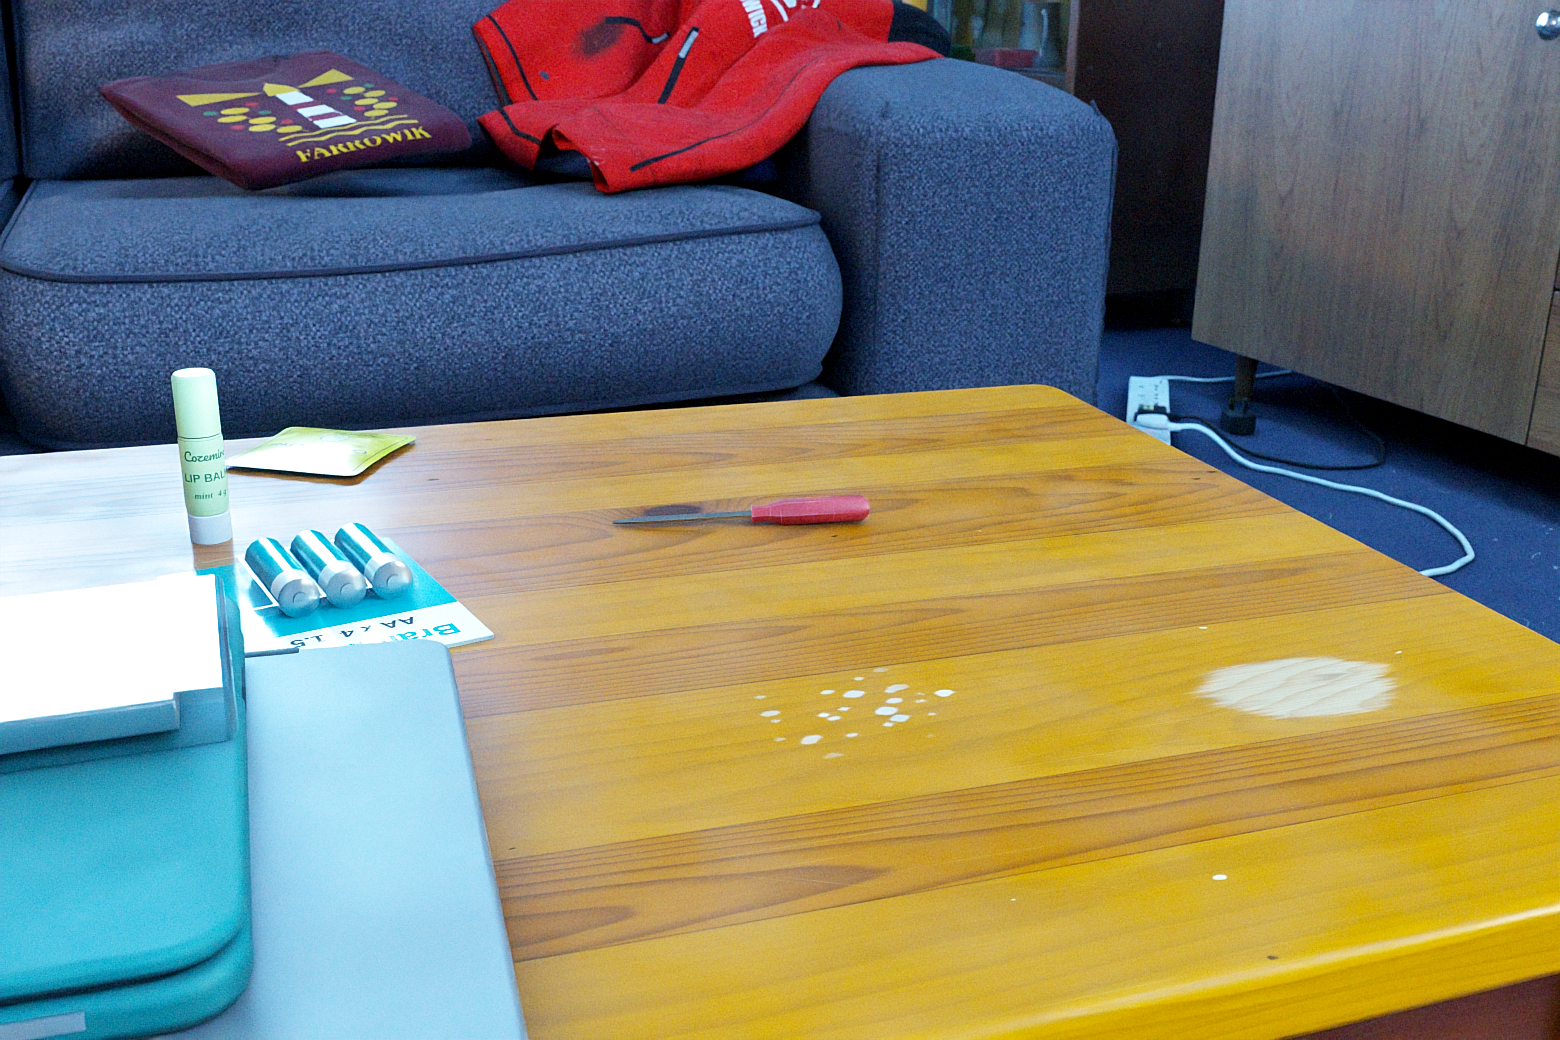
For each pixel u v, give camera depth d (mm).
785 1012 321
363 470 670
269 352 1098
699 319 1211
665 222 1259
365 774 375
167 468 676
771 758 428
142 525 604
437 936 311
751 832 390
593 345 1181
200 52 1506
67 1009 269
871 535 606
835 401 805
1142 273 2795
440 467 684
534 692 466
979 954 341
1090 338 1395
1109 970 336
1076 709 460
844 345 1348
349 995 292
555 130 1330
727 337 1227
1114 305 3103
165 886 291
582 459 699
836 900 361
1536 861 380
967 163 1289
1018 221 1325
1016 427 762
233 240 1146
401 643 451
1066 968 337
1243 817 400
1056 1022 323
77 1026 269
